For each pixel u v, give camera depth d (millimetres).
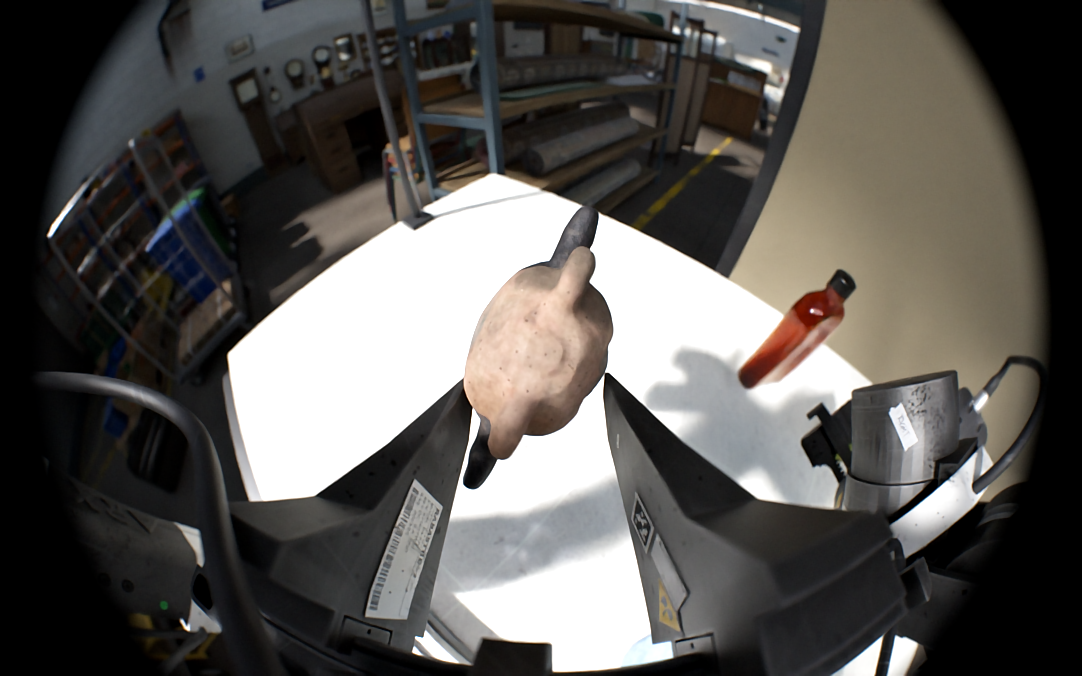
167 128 1511
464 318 458
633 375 392
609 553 256
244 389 367
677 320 448
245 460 293
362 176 2845
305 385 380
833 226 394
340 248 1948
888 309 360
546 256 545
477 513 287
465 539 268
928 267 244
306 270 1816
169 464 718
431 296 489
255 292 1710
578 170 1384
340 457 317
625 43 9088
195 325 1191
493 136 885
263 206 2828
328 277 536
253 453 300
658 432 64
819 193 383
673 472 52
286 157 3784
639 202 2201
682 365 398
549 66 1198
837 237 398
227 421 1057
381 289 505
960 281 180
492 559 255
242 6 1304
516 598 228
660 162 2270
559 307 73
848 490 77
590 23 1159
